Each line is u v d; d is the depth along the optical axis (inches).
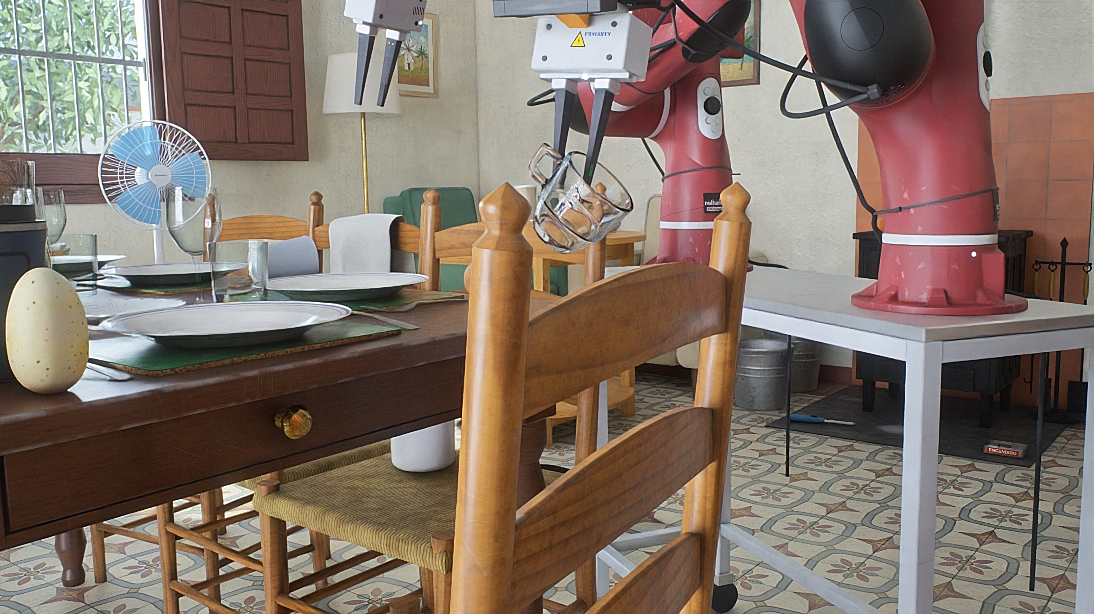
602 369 22.54
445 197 197.89
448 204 197.98
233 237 94.82
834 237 167.38
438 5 205.10
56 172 143.01
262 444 36.18
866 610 61.57
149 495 32.76
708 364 32.12
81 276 69.71
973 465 119.16
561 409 131.99
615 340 23.01
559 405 134.44
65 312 28.48
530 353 20.14
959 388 136.63
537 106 206.16
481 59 214.86
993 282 44.30
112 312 45.07
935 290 44.35
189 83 157.04
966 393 155.66
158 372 31.59
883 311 45.02
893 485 111.77
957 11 43.87
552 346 20.74
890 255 46.26
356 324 41.57
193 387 30.57
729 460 77.41
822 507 104.55
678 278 26.29
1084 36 140.10
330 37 182.85
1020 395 150.50
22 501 29.32
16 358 28.12
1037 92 144.79
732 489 111.23
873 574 86.44
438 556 49.04
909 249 45.19
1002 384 137.17
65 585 86.35
